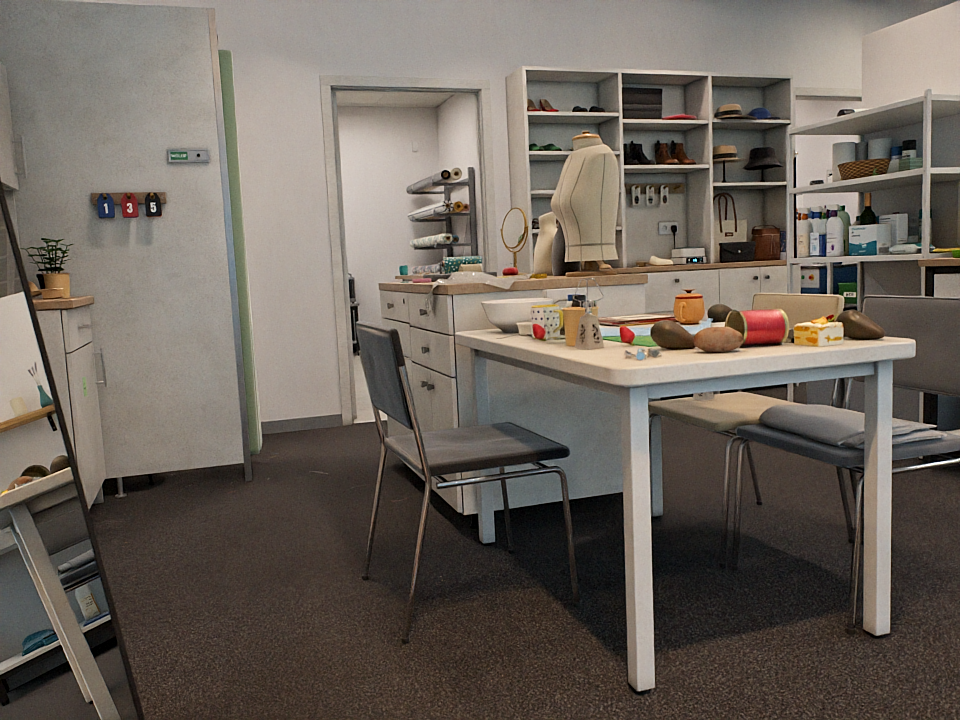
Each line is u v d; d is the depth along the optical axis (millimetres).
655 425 2966
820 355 1807
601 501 3261
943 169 3542
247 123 4785
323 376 5061
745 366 1747
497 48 5224
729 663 1923
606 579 2463
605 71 5150
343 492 3573
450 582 2497
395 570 2618
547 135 5373
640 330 2464
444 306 2882
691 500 3218
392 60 5019
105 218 3552
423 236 9878
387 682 1910
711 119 5423
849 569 2452
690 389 1778
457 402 2897
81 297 3202
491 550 2760
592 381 1911
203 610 2374
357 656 2046
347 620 2260
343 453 4341
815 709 1714
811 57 5984
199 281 3698
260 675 1972
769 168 5818
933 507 2993
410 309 3372
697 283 5422
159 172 3604
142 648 2147
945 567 2433
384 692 1865
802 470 3580
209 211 3684
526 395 2969
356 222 9606
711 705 1748
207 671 2004
